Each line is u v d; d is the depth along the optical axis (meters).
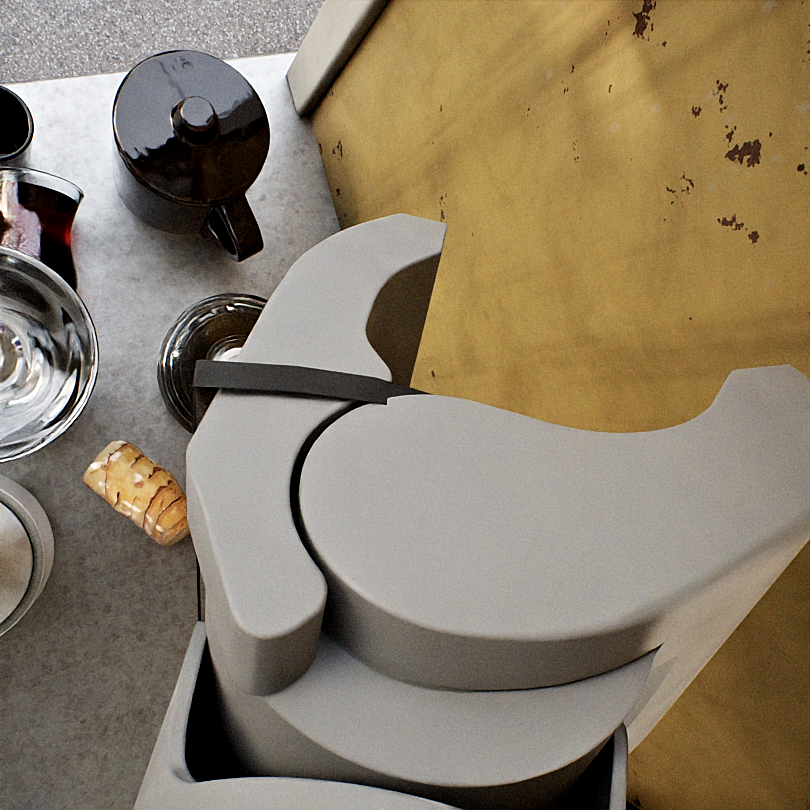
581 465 0.113
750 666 0.285
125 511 0.463
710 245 0.248
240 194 0.443
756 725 0.291
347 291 0.136
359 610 0.091
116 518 0.487
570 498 0.107
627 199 0.276
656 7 0.241
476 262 0.385
